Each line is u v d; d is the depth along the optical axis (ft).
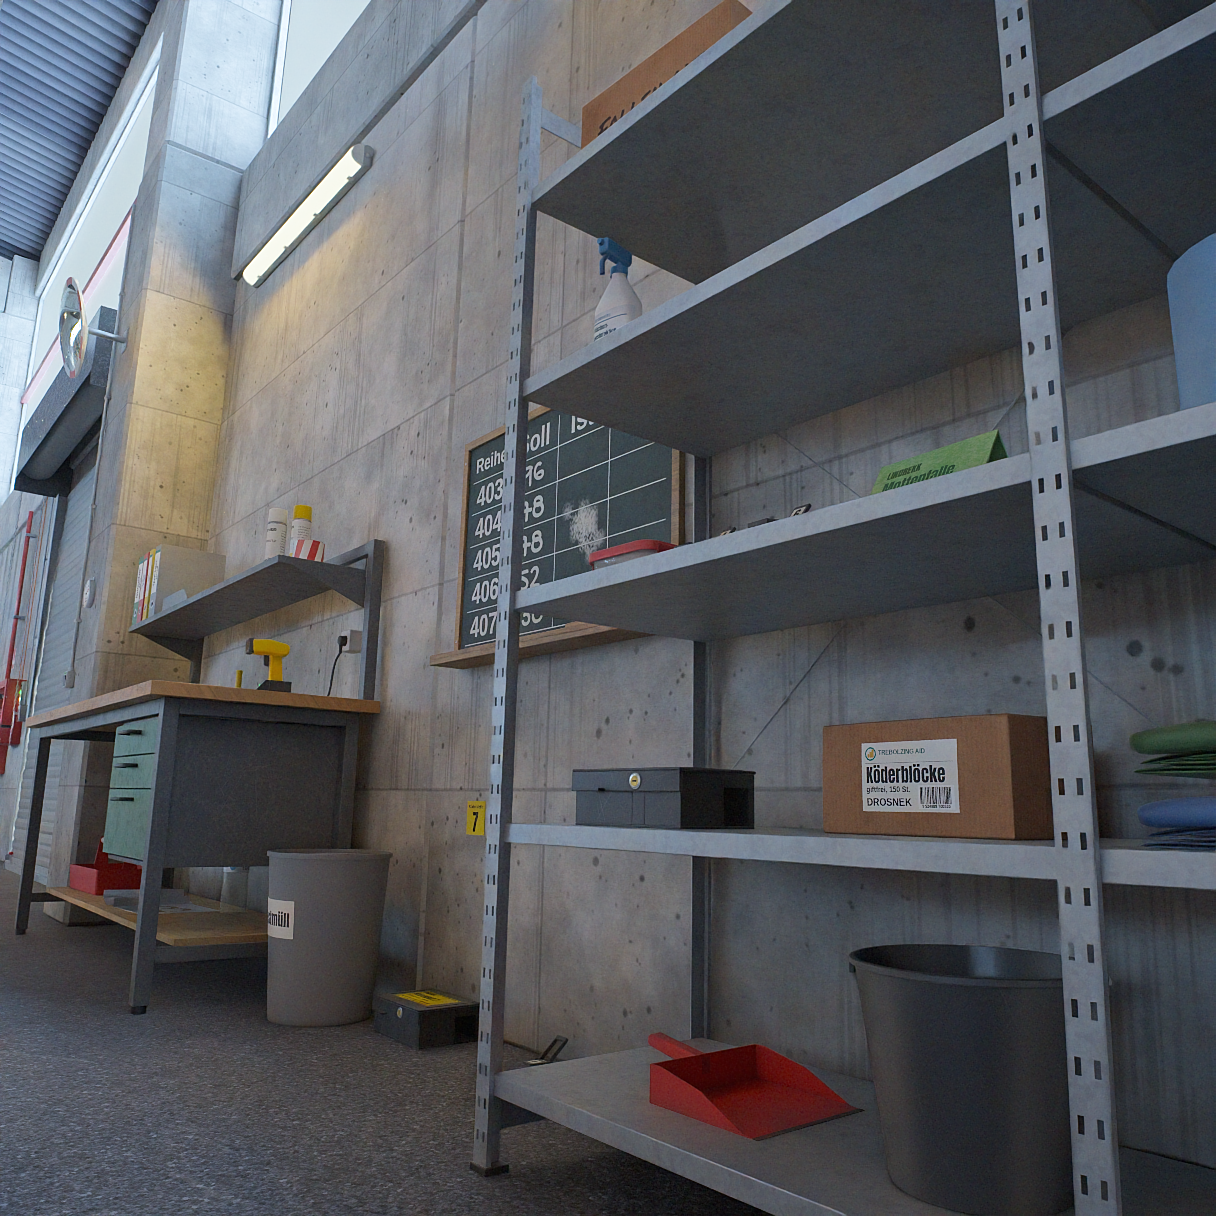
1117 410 4.842
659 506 7.401
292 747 10.070
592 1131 4.577
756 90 5.226
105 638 15.209
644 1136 4.313
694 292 4.880
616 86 6.210
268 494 14.371
